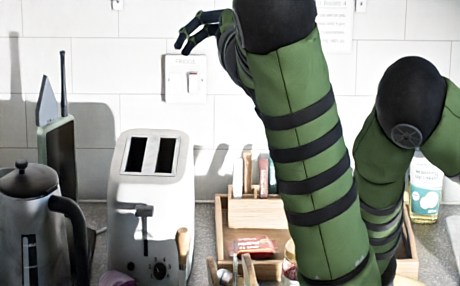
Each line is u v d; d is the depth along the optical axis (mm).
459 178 1955
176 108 2920
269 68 1704
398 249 2817
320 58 1727
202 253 2810
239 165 2879
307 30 1706
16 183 2488
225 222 2897
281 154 1738
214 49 2880
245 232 2864
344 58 2894
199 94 2900
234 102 2919
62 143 2834
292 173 1740
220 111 2924
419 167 2878
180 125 2932
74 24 2855
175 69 2881
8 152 2942
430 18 2870
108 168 2959
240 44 1910
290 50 1694
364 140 1997
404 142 1926
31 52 2872
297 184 1743
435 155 1932
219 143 2947
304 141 1724
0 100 2904
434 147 1920
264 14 1682
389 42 2885
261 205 2862
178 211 2617
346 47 2882
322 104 1721
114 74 2892
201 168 2965
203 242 2847
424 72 1904
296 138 1724
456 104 1919
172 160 2782
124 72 2891
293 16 1686
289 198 1758
